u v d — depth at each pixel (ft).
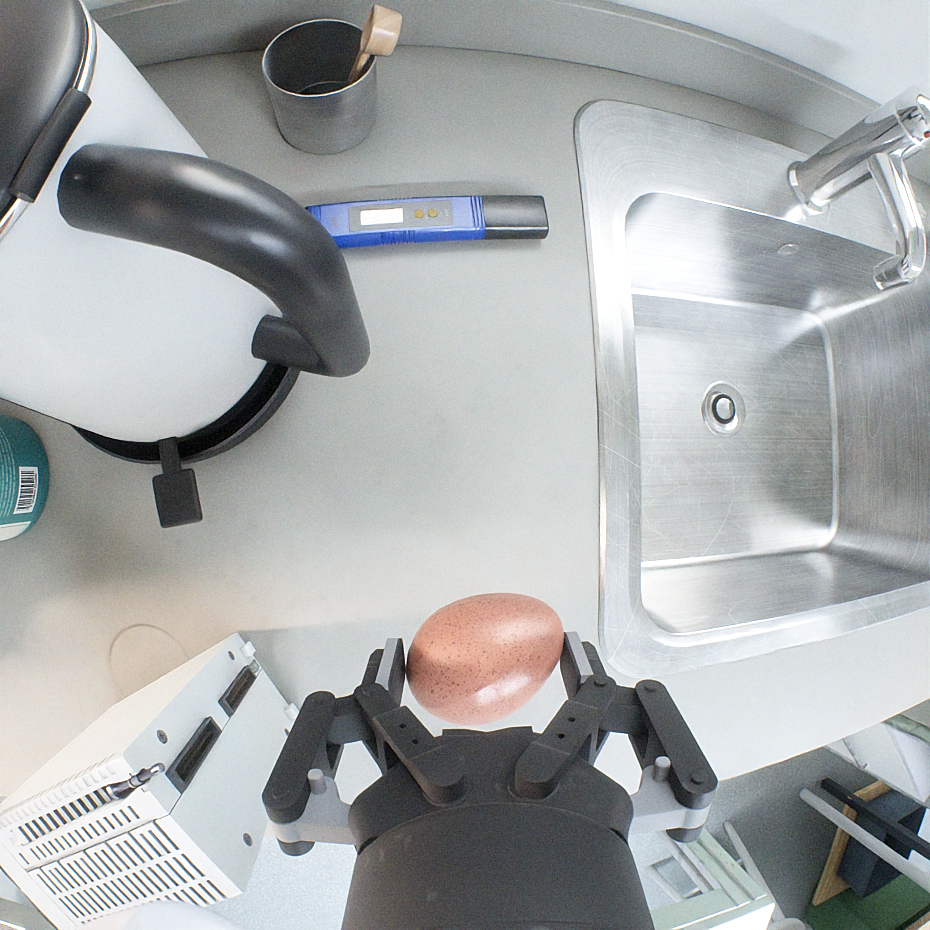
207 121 0.941
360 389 0.984
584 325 1.042
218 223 0.314
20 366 0.404
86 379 0.497
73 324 0.408
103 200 0.299
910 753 2.362
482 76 1.021
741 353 1.685
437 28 0.941
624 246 1.046
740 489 1.678
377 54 0.749
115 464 0.919
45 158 0.255
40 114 0.248
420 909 0.243
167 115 0.432
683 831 0.398
